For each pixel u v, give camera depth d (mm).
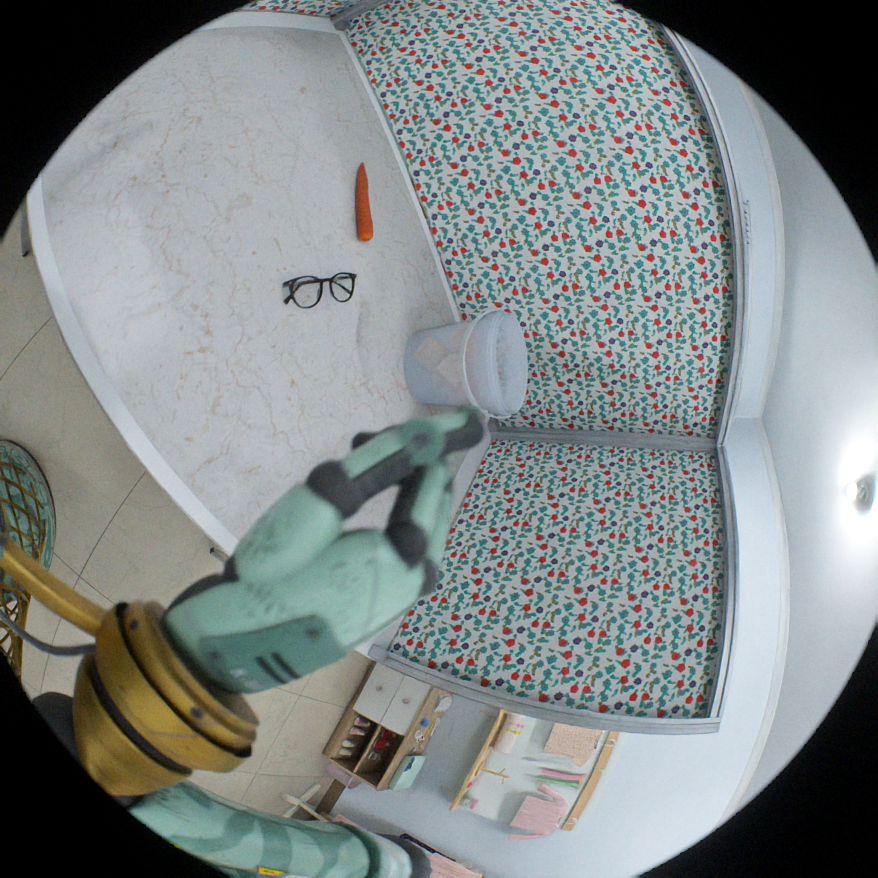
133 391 259
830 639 511
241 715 69
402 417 669
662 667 439
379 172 536
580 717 417
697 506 647
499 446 1028
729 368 577
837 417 864
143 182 197
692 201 406
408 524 99
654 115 311
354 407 556
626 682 450
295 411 456
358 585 86
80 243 158
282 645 77
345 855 66
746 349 1849
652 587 568
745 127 668
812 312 1003
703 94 188
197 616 72
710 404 680
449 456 838
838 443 856
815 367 1093
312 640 80
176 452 310
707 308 539
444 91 440
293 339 440
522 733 1436
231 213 318
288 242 405
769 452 1920
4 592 215
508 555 755
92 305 197
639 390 766
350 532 95
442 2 221
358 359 555
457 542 827
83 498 616
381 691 1609
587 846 676
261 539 84
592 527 731
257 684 78
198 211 278
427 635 661
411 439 104
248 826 53
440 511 128
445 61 372
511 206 601
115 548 703
